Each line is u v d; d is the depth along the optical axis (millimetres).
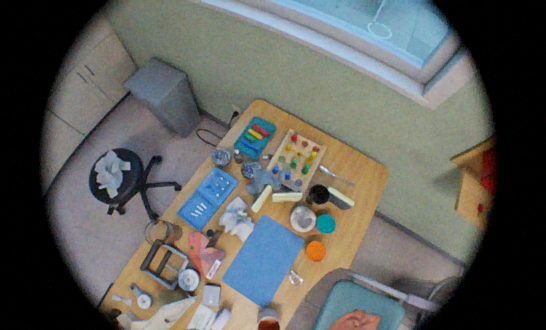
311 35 641
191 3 765
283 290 711
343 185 863
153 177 1618
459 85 465
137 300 653
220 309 679
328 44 629
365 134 879
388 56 586
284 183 830
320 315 938
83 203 1510
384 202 1308
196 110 1659
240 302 691
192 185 841
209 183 824
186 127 1667
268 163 888
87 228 1440
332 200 798
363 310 933
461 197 603
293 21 669
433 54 503
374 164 903
